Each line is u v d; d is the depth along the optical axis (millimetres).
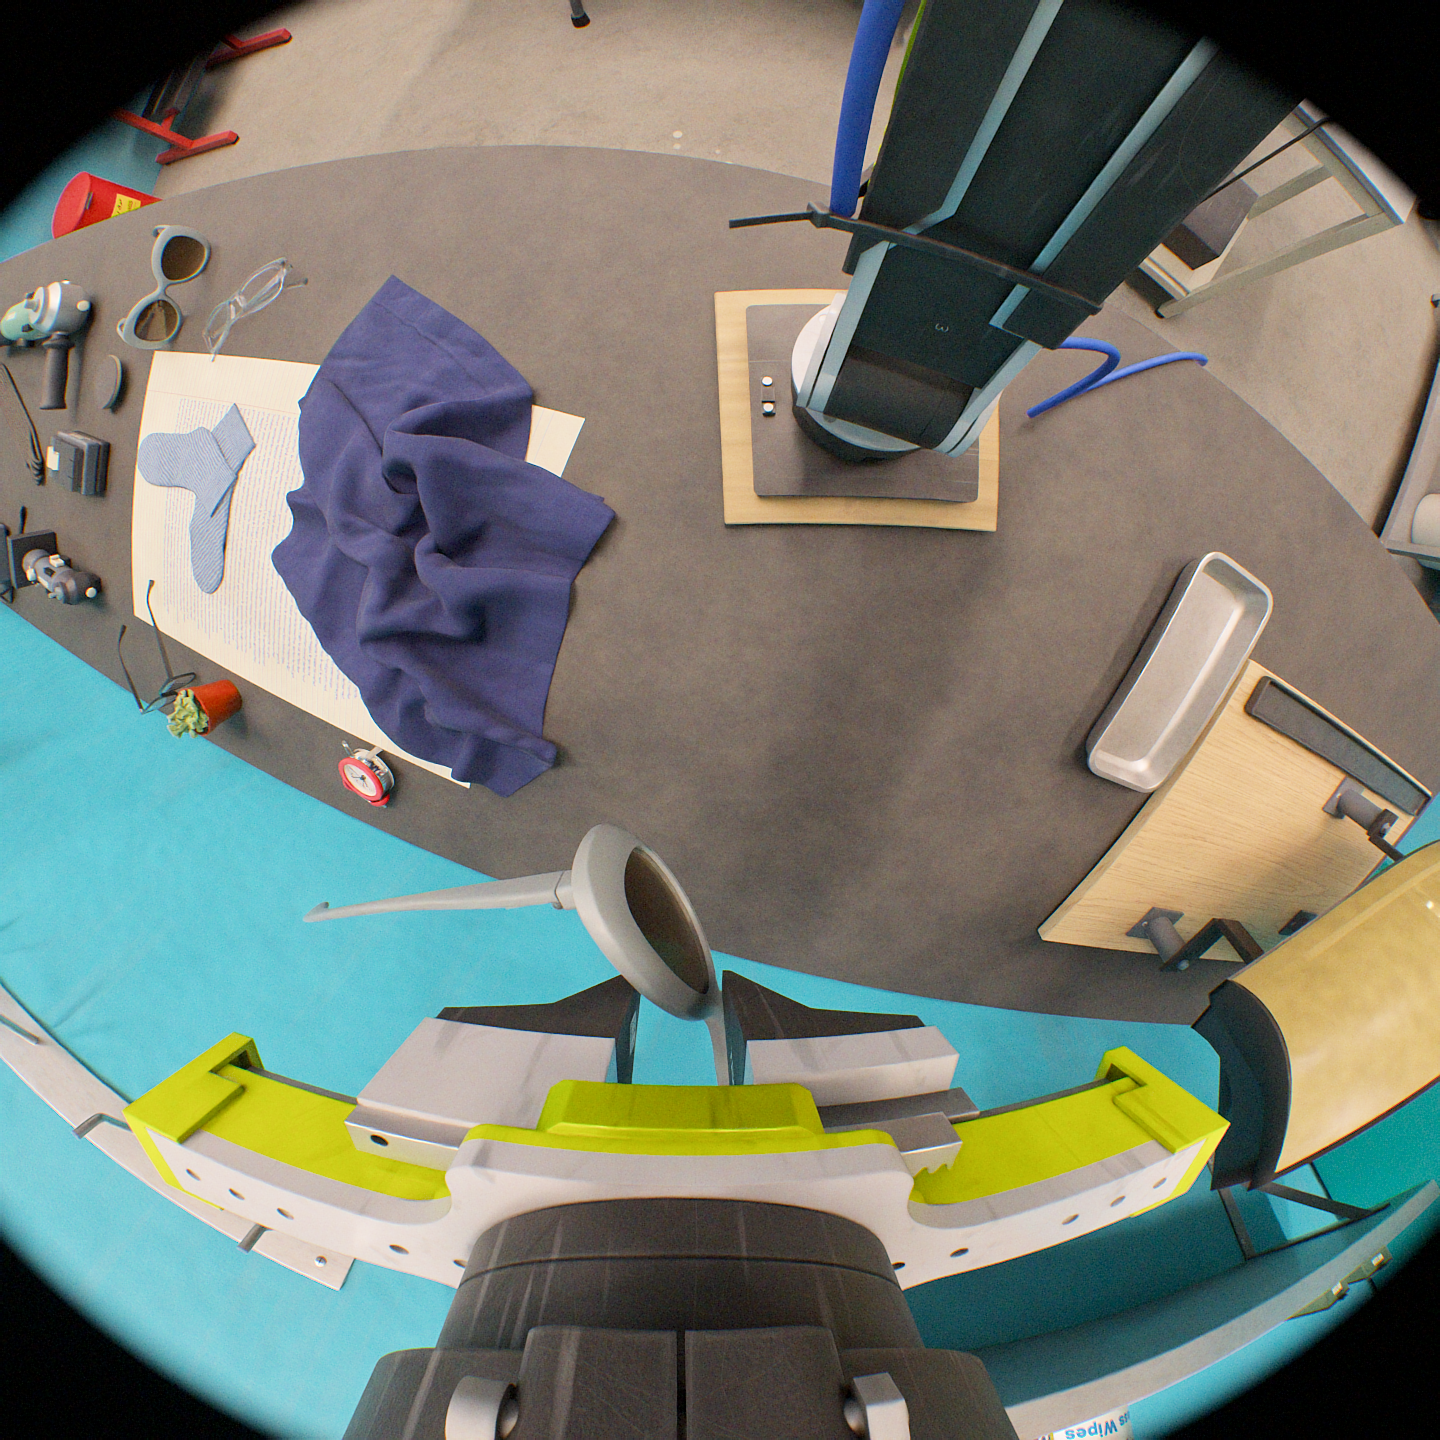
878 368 145
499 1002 403
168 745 471
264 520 357
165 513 358
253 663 433
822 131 619
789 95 562
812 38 440
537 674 400
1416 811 319
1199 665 325
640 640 381
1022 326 97
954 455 176
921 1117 60
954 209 68
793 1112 51
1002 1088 446
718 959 541
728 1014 118
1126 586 313
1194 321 702
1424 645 259
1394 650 273
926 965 520
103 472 327
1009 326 99
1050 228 64
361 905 132
